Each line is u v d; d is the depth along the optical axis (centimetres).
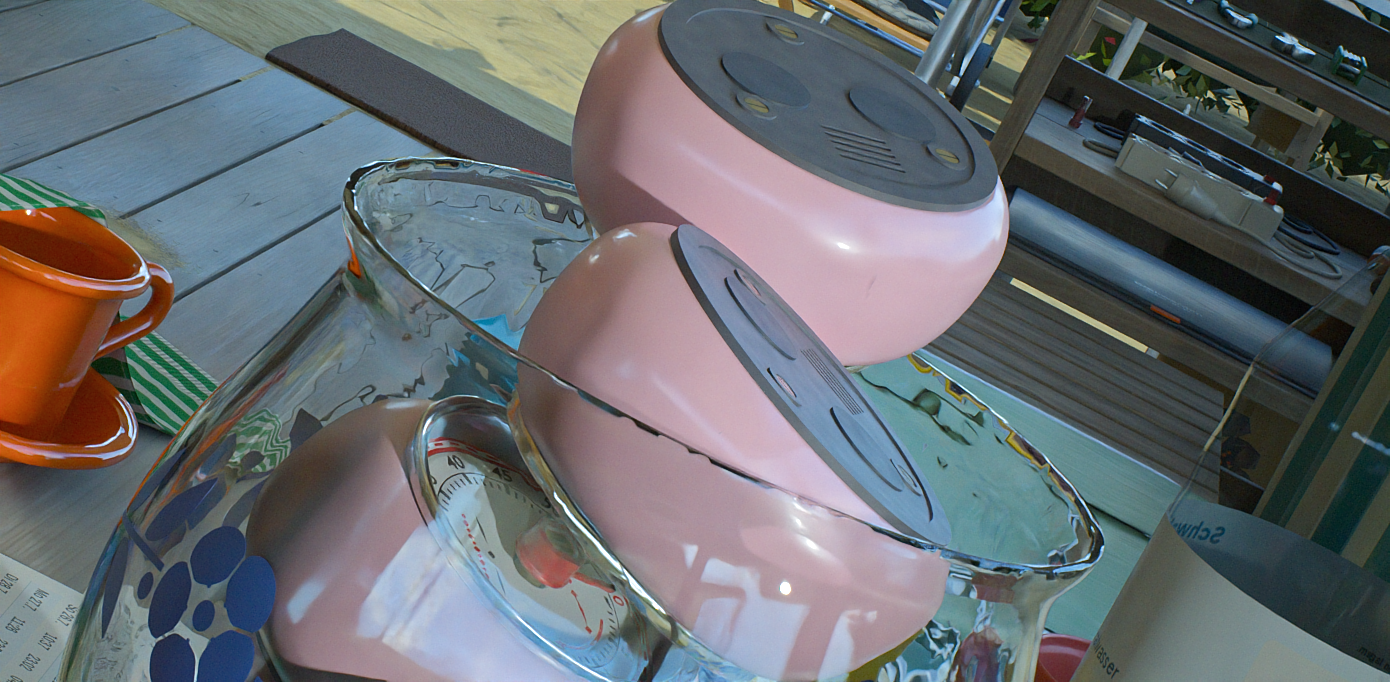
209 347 352.9
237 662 46.2
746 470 44.4
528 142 506.2
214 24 490.9
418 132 479.4
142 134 418.1
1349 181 910.9
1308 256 409.2
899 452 49.6
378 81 499.6
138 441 102.6
